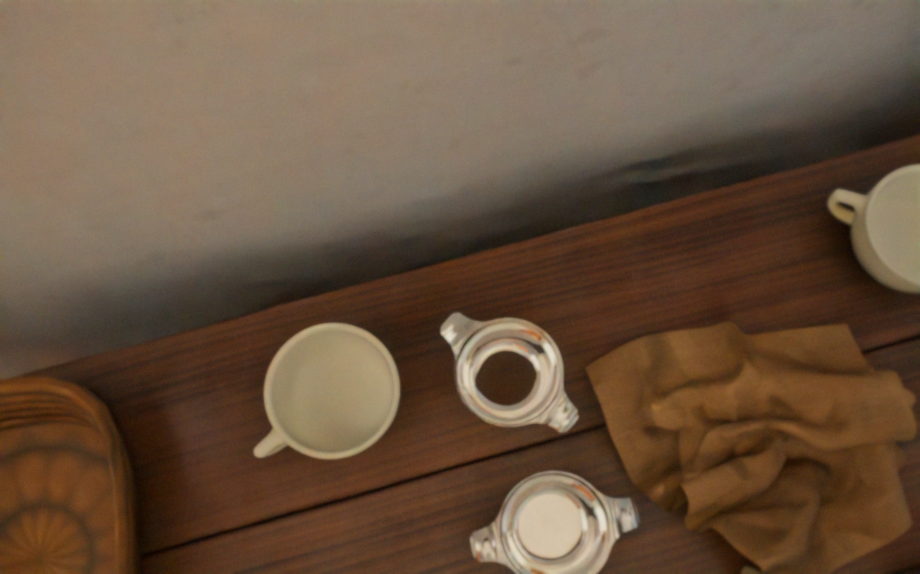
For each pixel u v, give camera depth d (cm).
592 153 73.4
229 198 61.2
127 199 56.7
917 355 62.6
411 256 89.5
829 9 57.9
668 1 50.5
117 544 52.9
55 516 59.2
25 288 67.5
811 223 65.2
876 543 57.0
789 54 63.8
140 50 40.8
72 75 41.3
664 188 90.8
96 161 50.4
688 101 67.6
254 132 52.3
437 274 64.5
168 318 87.0
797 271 64.3
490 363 62.7
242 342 63.4
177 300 81.8
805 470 58.4
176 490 60.7
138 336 90.6
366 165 62.2
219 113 48.8
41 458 60.2
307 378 61.5
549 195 81.9
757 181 66.1
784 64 65.5
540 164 72.5
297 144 55.6
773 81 68.4
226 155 54.3
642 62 58.0
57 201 54.1
